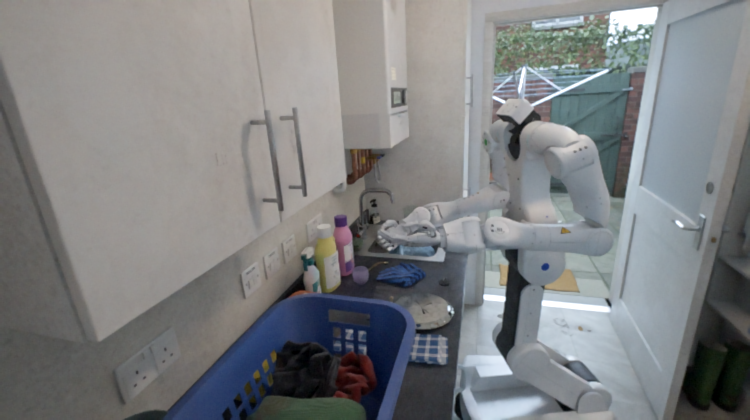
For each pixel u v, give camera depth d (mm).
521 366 1372
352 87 1509
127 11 370
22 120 289
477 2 2217
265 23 601
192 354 893
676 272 1711
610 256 3501
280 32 646
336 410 625
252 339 779
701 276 1504
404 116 1776
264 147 611
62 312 351
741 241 1828
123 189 372
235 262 1039
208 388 654
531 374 1387
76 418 636
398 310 832
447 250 1011
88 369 653
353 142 1584
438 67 1839
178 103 435
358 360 843
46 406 591
